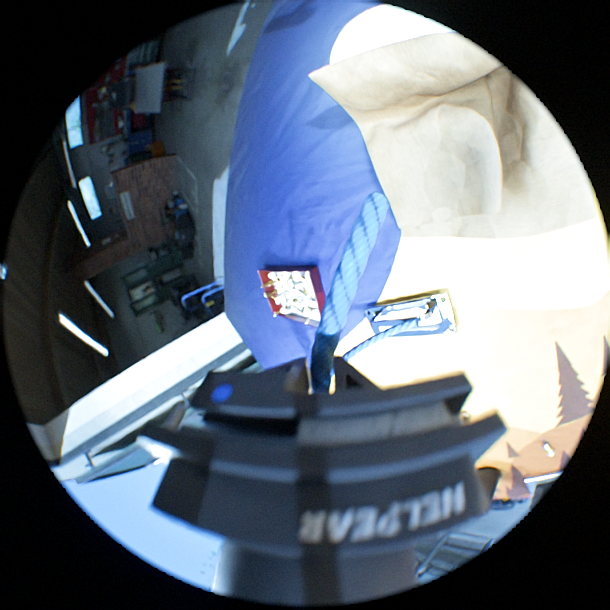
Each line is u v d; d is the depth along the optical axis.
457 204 0.168
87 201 3.388
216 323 1.314
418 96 0.121
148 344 4.162
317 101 0.216
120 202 2.432
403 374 0.357
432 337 0.278
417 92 0.111
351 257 0.080
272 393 0.054
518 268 0.148
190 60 1.124
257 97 0.275
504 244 0.152
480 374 0.231
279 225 0.424
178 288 5.043
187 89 1.472
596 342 0.065
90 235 4.092
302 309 0.481
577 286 0.087
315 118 0.236
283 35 0.150
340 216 0.306
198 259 3.997
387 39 0.093
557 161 0.052
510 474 0.196
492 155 0.105
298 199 0.350
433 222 0.206
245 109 0.312
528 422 0.166
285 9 0.098
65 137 1.375
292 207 0.371
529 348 0.158
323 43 0.138
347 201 0.283
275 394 0.054
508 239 0.146
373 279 0.318
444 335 0.261
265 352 0.910
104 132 2.330
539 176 0.076
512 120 0.067
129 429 0.845
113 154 2.946
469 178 0.138
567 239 0.085
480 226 0.164
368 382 0.083
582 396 0.079
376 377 0.421
